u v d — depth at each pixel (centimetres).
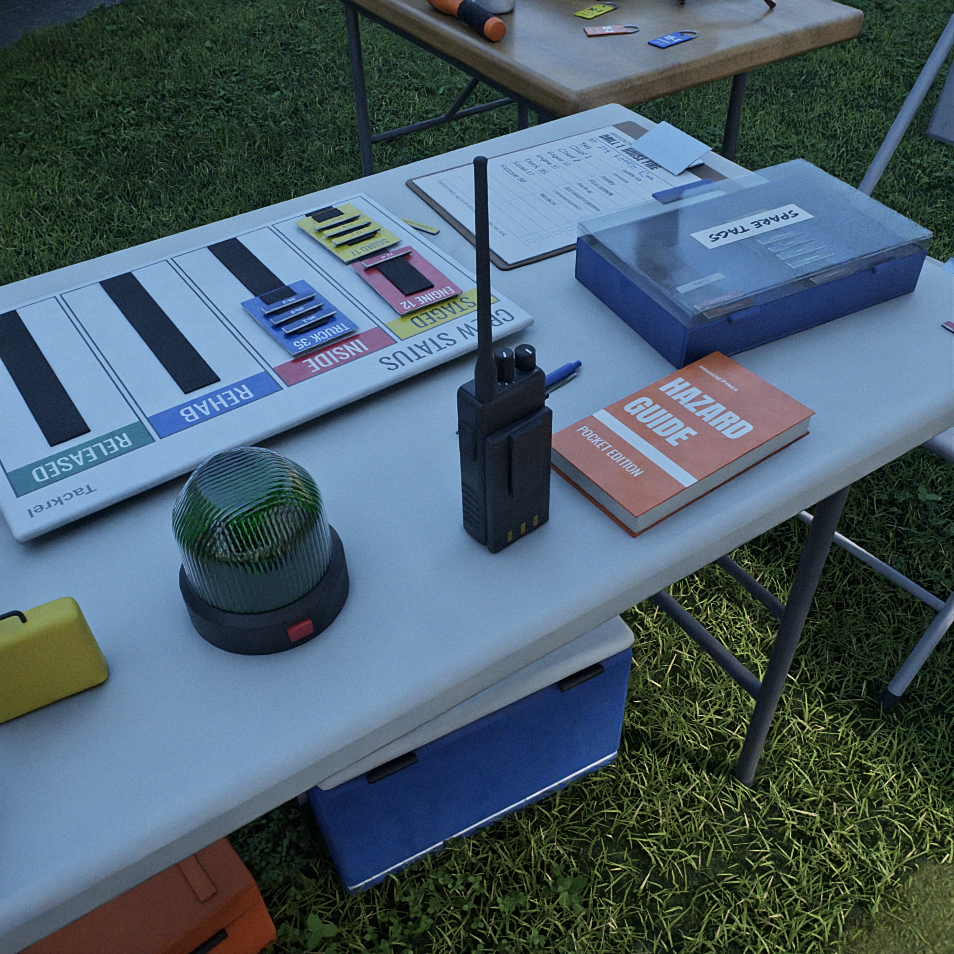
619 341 86.0
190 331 85.0
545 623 63.4
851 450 74.9
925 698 143.2
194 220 257.8
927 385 80.3
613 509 69.5
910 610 155.4
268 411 76.5
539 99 134.0
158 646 62.3
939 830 128.2
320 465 74.7
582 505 70.8
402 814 115.7
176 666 61.1
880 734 139.0
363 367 80.5
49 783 55.2
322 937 119.9
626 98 132.7
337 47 352.5
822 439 75.6
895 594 157.9
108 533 69.9
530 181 108.2
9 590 66.1
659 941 118.6
